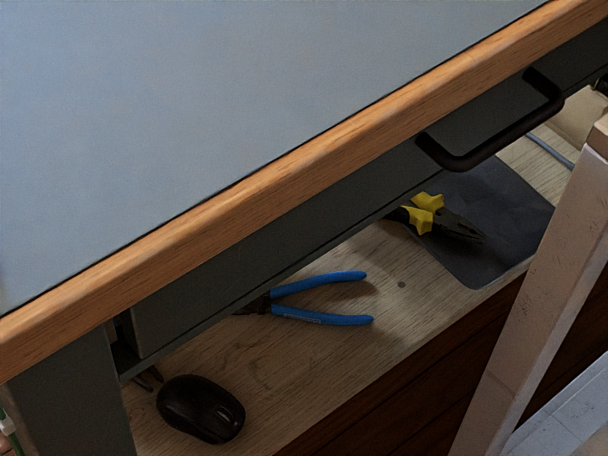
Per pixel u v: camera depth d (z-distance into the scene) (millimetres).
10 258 404
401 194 619
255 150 445
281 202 456
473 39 496
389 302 1030
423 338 1008
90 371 508
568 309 594
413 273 1053
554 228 547
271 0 504
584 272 552
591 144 488
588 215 519
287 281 1038
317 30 493
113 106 456
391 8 506
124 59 473
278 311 1002
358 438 1202
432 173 624
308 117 459
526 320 620
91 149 440
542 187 1133
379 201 600
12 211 418
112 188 428
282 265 572
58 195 424
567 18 525
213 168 438
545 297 590
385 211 617
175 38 484
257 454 924
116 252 411
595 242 526
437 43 493
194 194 429
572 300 584
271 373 974
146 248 413
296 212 537
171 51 478
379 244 1073
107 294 411
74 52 474
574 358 1286
